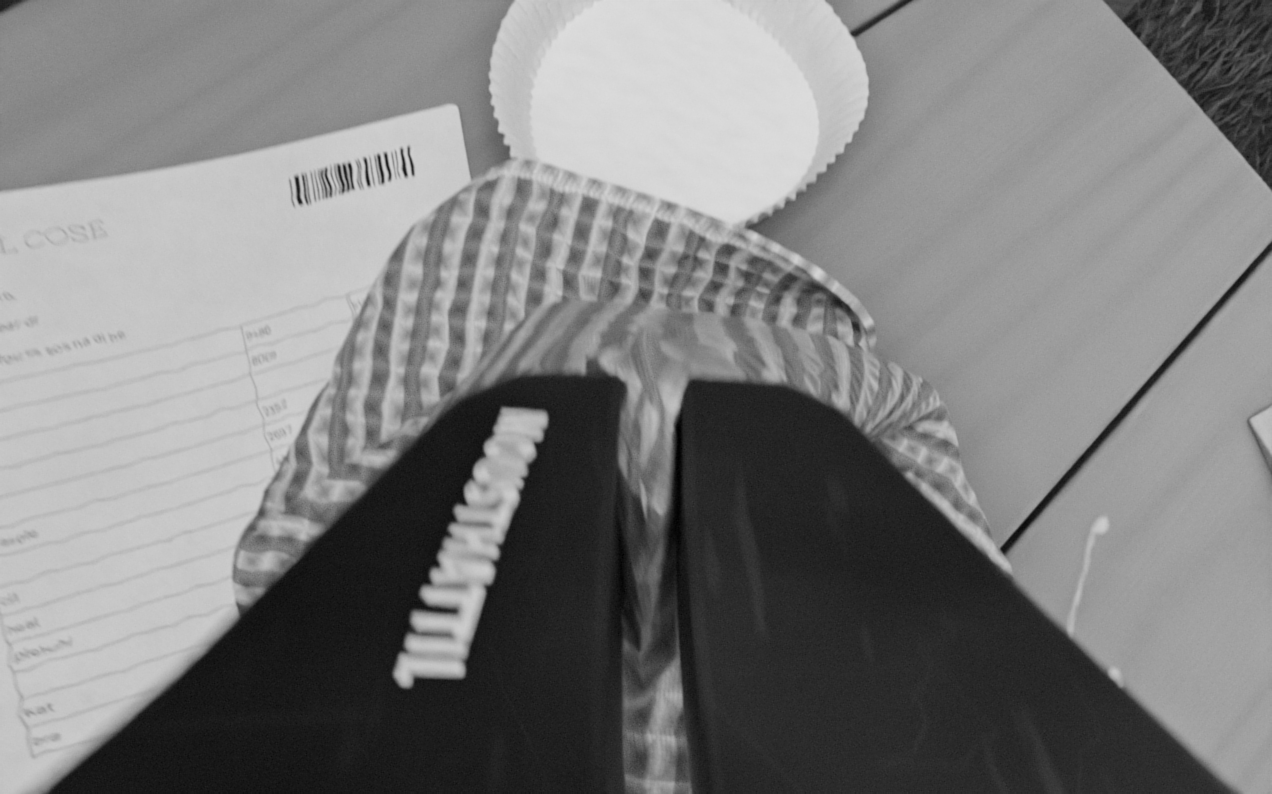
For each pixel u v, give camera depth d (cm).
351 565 5.2
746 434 8.0
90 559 16.1
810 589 6.6
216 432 17.8
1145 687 29.5
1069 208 30.7
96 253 16.8
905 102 28.4
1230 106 126.7
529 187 20.4
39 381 16.0
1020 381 29.0
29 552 15.5
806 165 26.5
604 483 6.8
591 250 21.3
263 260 18.7
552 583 5.8
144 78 17.6
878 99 28.0
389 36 20.8
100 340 16.7
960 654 6.5
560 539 6.2
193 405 17.5
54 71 16.7
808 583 6.6
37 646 15.3
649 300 22.7
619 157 23.8
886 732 5.7
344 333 19.6
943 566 7.3
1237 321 33.3
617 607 7.5
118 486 16.5
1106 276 31.0
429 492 6.1
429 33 21.4
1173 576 30.5
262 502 17.5
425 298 19.4
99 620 16.0
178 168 17.8
